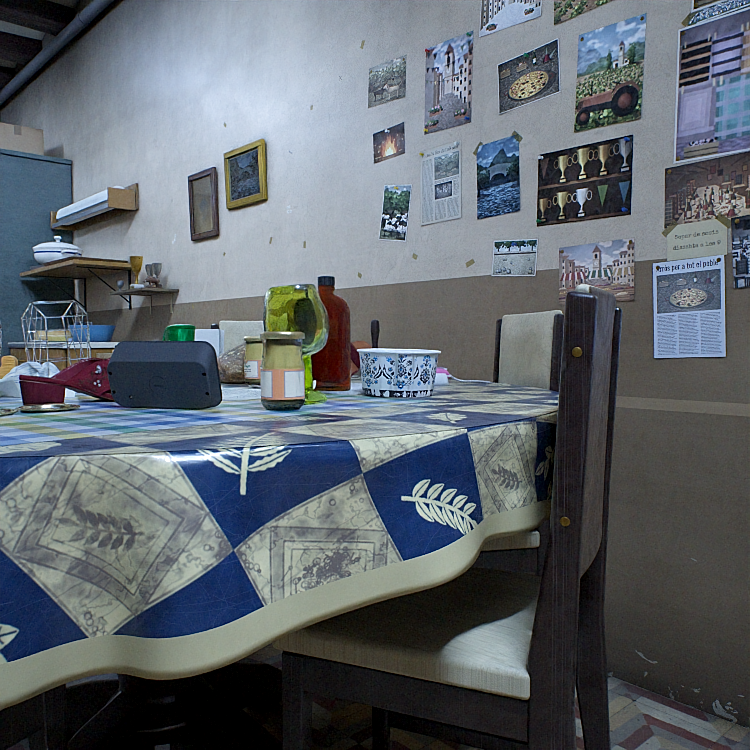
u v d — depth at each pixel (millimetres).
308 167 2648
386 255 2347
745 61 1495
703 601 1605
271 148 2826
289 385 954
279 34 2756
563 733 824
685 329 1611
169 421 838
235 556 623
